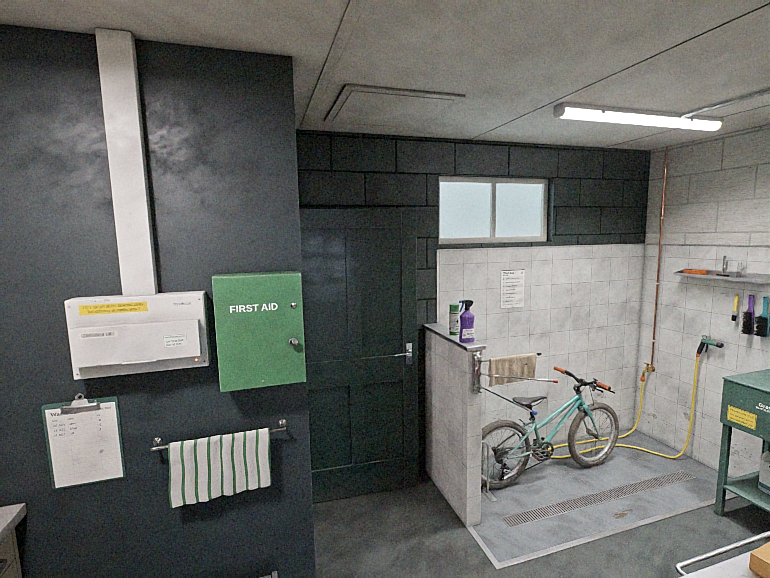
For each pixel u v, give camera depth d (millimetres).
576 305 3413
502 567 2231
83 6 1182
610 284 3498
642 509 2678
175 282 1502
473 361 2394
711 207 3035
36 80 1309
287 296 1503
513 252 3164
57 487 1460
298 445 1721
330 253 2625
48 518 1468
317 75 1721
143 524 1569
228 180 1516
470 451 2482
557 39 1438
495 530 2513
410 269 2753
